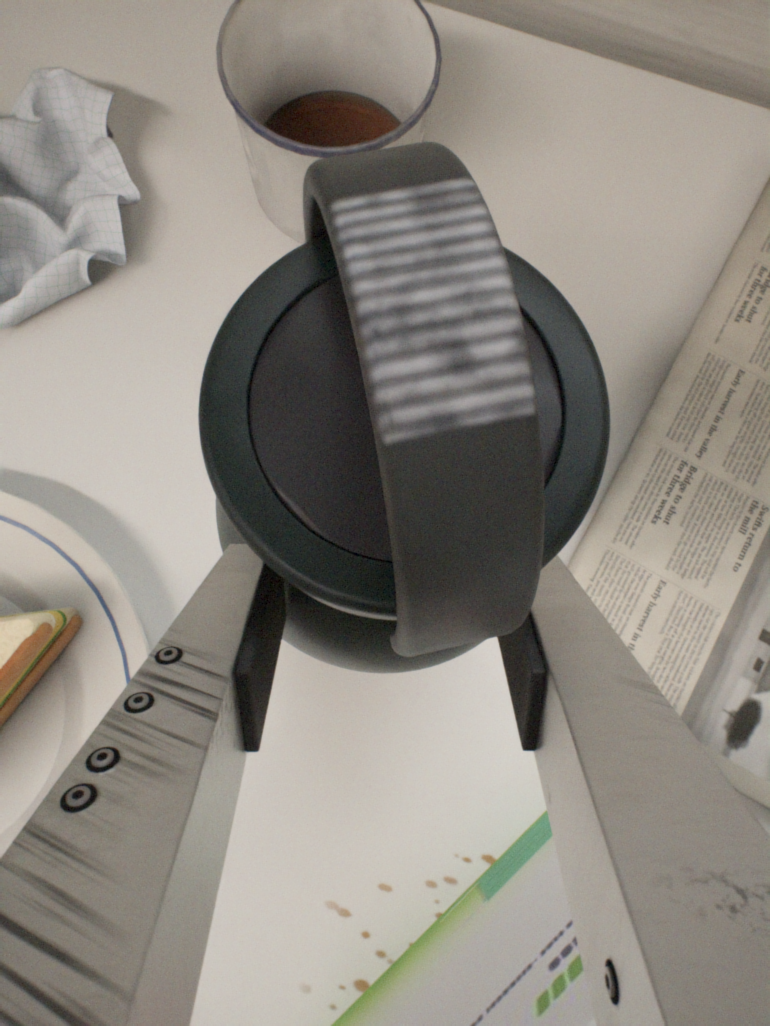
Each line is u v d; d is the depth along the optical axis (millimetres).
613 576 311
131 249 344
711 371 331
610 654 94
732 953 59
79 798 73
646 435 325
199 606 105
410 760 306
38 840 69
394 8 293
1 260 320
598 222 359
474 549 63
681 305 352
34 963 58
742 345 335
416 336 56
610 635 98
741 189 366
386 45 314
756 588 313
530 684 95
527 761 308
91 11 368
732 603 311
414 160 65
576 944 208
